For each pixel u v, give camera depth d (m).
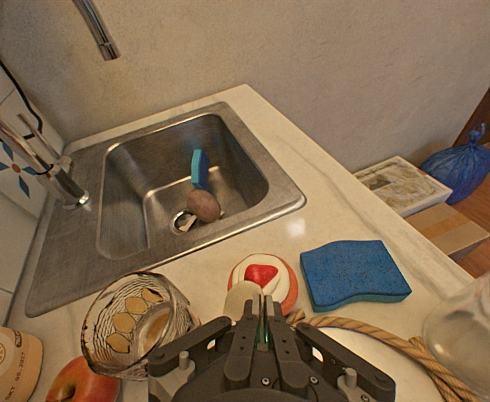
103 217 0.436
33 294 0.336
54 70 0.554
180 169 0.708
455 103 1.161
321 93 0.853
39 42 0.515
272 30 0.657
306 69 0.770
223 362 0.121
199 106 0.662
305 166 0.421
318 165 0.417
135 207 0.620
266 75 0.738
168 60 0.619
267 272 0.226
